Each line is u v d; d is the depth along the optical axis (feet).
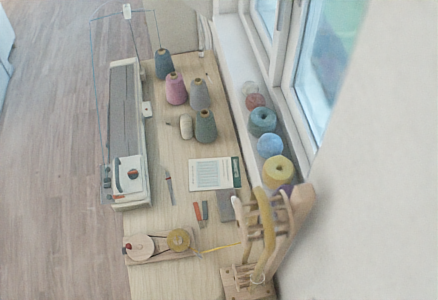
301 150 3.415
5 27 9.056
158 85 5.584
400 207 1.172
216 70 5.747
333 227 1.910
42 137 8.024
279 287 3.847
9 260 6.319
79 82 8.978
